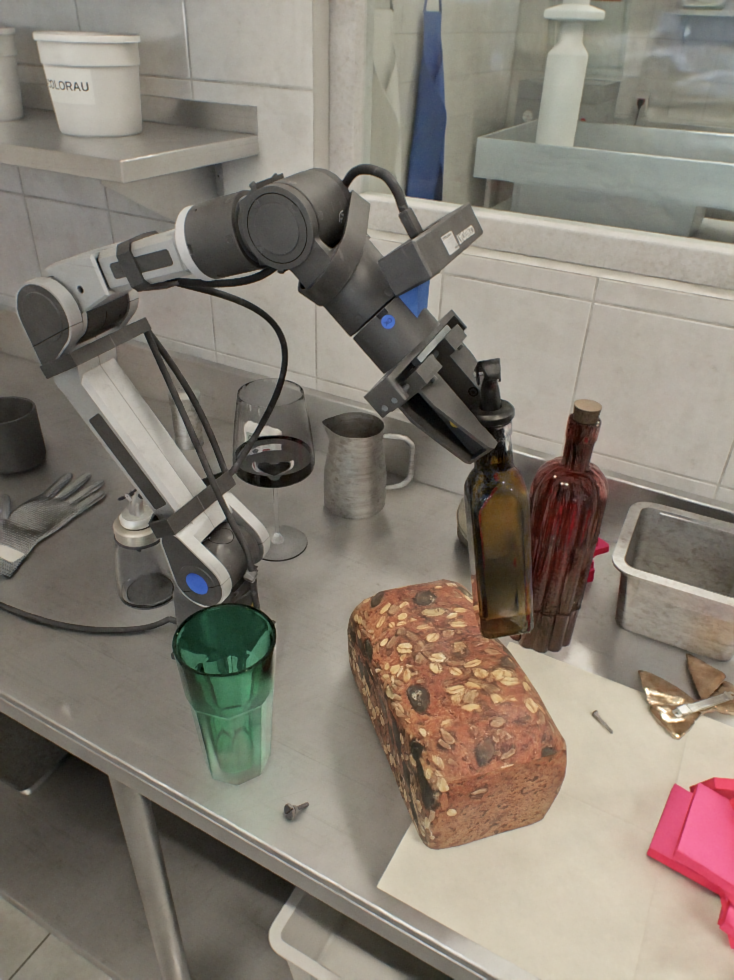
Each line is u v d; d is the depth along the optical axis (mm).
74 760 1506
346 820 657
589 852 638
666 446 932
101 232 1229
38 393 1346
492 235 949
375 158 3292
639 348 890
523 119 4214
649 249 866
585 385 946
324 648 832
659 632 845
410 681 644
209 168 1049
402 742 633
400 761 652
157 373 1301
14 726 1570
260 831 646
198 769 696
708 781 638
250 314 1158
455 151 4250
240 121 1002
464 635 685
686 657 829
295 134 975
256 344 1182
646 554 942
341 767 703
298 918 1096
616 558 825
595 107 4013
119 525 839
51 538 986
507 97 4716
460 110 4149
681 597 797
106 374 704
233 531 744
